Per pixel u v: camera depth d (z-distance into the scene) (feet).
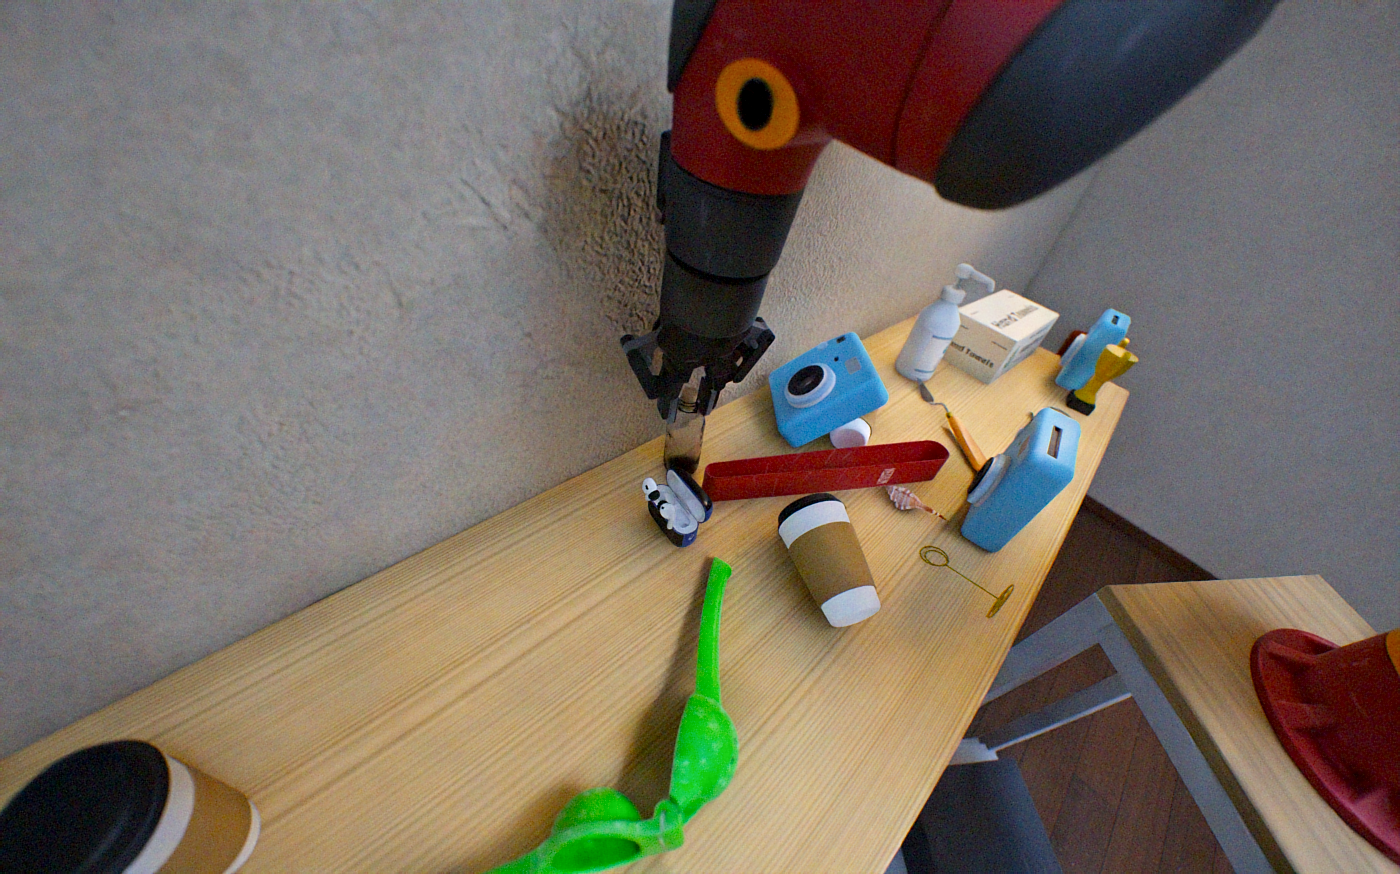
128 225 0.505
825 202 1.515
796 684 1.067
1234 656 1.129
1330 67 2.766
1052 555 1.471
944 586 1.328
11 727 0.696
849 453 1.593
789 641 1.146
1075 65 0.371
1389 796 0.798
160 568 0.764
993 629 1.237
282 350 0.722
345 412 0.859
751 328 1.158
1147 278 4.239
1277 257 3.442
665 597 1.195
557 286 1.024
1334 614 1.281
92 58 0.404
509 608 1.115
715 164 0.701
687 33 0.580
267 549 0.901
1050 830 2.934
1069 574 4.722
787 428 1.627
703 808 0.861
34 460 0.553
